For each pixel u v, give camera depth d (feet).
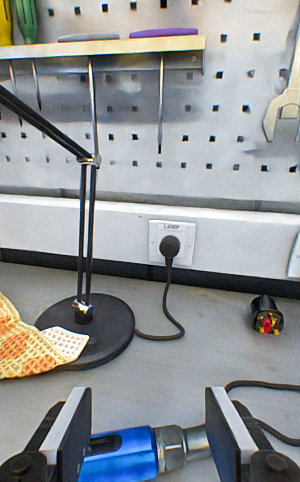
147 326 1.448
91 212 1.192
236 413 0.285
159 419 0.986
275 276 1.512
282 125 1.305
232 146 1.395
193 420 0.984
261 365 1.216
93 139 1.541
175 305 1.623
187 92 1.334
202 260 1.571
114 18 1.269
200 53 1.249
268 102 1.277
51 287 1.792
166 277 1.922
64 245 1.749
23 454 0.224
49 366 1.131
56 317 1.413
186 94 1.339
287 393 1.088
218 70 1.266
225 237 1.478
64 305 1.511
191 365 1.212
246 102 1.297
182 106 1.366
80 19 1.301
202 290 1.776
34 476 0.201
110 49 1.211
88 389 0.338
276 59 1.201
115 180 1.619
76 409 0.294
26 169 1.721
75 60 1.379
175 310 1.578
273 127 1.241
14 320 1.431
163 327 1.442
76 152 1.105
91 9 1.273
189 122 1.391
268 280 1.754
